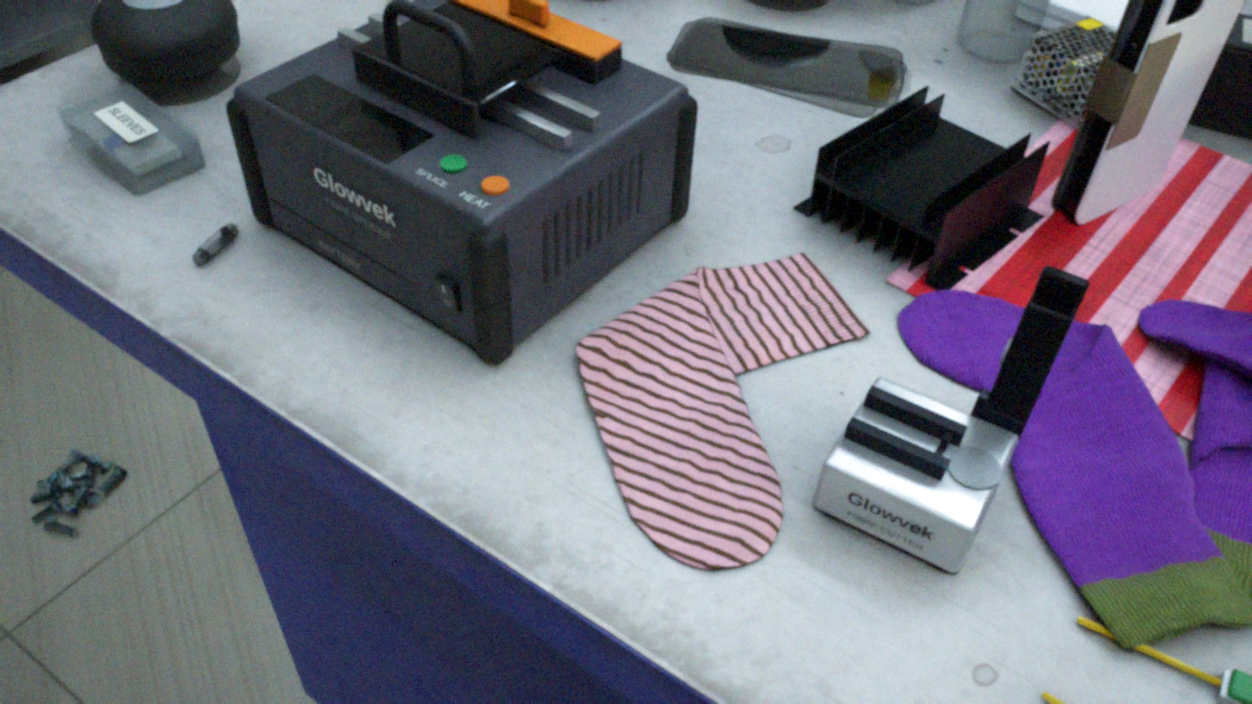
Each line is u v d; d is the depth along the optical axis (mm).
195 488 1378
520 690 733
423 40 523
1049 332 398
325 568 833
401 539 460
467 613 709
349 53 527
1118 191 587
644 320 501
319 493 745
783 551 425
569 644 419
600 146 478
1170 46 515
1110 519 437
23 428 1437
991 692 384
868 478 411
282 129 491
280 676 1192
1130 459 456
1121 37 519
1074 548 426
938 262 538
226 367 485
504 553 419
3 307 1607
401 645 831
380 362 492
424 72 502
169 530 1328
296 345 498
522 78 500
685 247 562
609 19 742
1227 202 609
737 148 631
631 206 524
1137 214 596
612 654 401
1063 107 664
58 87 652
